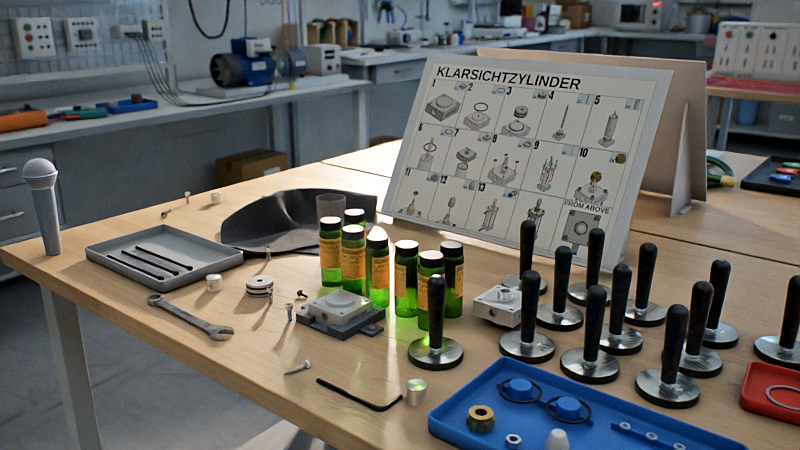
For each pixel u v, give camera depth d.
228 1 3.005
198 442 2.013
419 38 4.637
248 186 1.492
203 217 1.293
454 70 1.259
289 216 1.216
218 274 0.989
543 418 0.688
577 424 0.679
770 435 0.667
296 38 3.914
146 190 3.585
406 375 0.770
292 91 3.229
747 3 5.655
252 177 3.671
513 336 0.835
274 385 0.750
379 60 3.711
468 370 0.780
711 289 0.752
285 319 0.898
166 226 1.195
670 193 1.398
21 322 2.730
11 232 2.338
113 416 2.135
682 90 1.216
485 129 1.194
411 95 5.182
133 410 2.165
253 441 1.670
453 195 1.202
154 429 2.072
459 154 1.213
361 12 4.356
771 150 5.563
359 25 4.578
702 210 1.332
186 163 3.743
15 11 2.913
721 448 0.636
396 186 1.277
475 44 4.564
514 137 1.158
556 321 0.872
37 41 2.585
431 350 0.802
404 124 5.190
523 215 1.118
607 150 1.061
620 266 0.802
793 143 5.703
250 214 1.200
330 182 1.522
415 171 1.259
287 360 0.800
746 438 0.663
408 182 1.263
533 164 1.127
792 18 3.317
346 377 0.766
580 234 1.057
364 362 0.796
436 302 0.773
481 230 1.156
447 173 1.219
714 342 0.822
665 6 5.681
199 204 1.369
